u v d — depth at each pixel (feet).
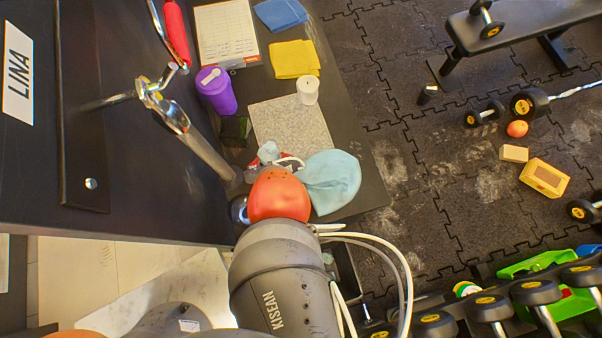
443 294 4.814
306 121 3.029
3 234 5.226
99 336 1.415
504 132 6.234
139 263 5.500
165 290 2.606
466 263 5.422
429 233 5.600
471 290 5.013
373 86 6.631
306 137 2.973
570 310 4.877
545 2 5.467
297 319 1.001
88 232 0.860
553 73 6.674
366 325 4.847
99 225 0.903
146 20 1.914
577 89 6.028
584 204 5.293
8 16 0.781
